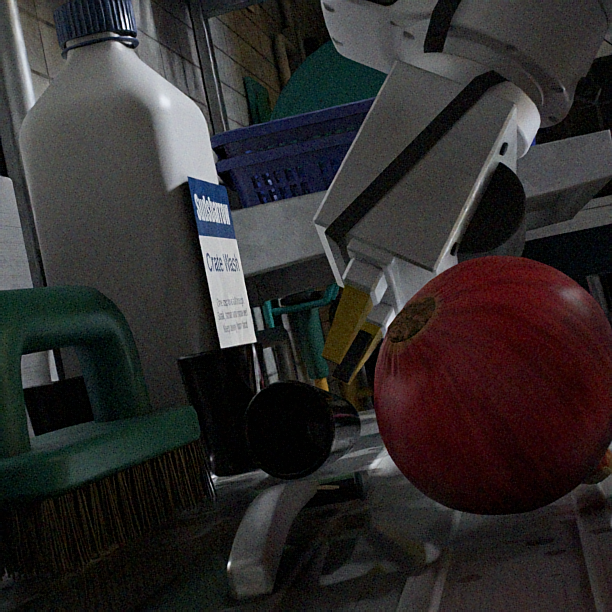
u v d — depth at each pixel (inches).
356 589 13.41
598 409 13.96
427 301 14.51
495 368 13.72
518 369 13.68
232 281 28.84
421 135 22.42
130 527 19.15
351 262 22.22
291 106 74.26
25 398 24.88
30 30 41.18
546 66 23.02
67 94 27.02
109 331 21.16
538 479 14.00
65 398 24.50
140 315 26.44
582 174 33.95
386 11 23.77
